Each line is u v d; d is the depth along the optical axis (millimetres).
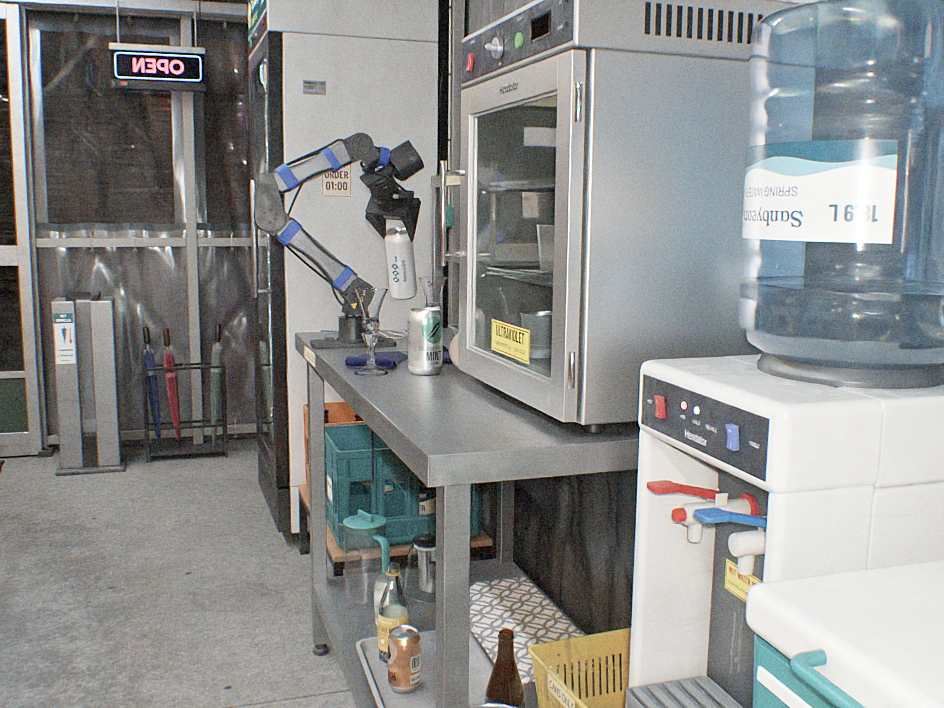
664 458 1188
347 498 2478
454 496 1199
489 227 1629
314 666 2354
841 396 946
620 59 1194
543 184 1377
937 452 958
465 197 1598
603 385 1255
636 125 1215
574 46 1179
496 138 1610
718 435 1001
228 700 2179
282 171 1981
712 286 1290
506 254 1647
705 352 1302
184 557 3084
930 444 954
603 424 1294
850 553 943
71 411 4023
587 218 1214
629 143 1216
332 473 2559
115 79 4124
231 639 2495
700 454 1043
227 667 2339
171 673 2302
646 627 1218
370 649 2019
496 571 2482
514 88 1367
